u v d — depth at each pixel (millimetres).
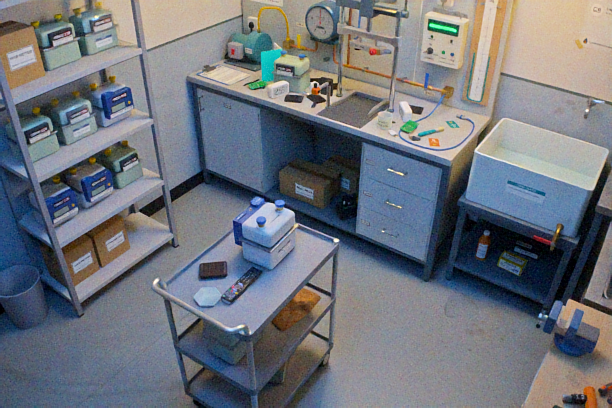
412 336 2931
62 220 2870
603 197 2459
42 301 2947
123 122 2956
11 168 2574
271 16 3716
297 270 2192
